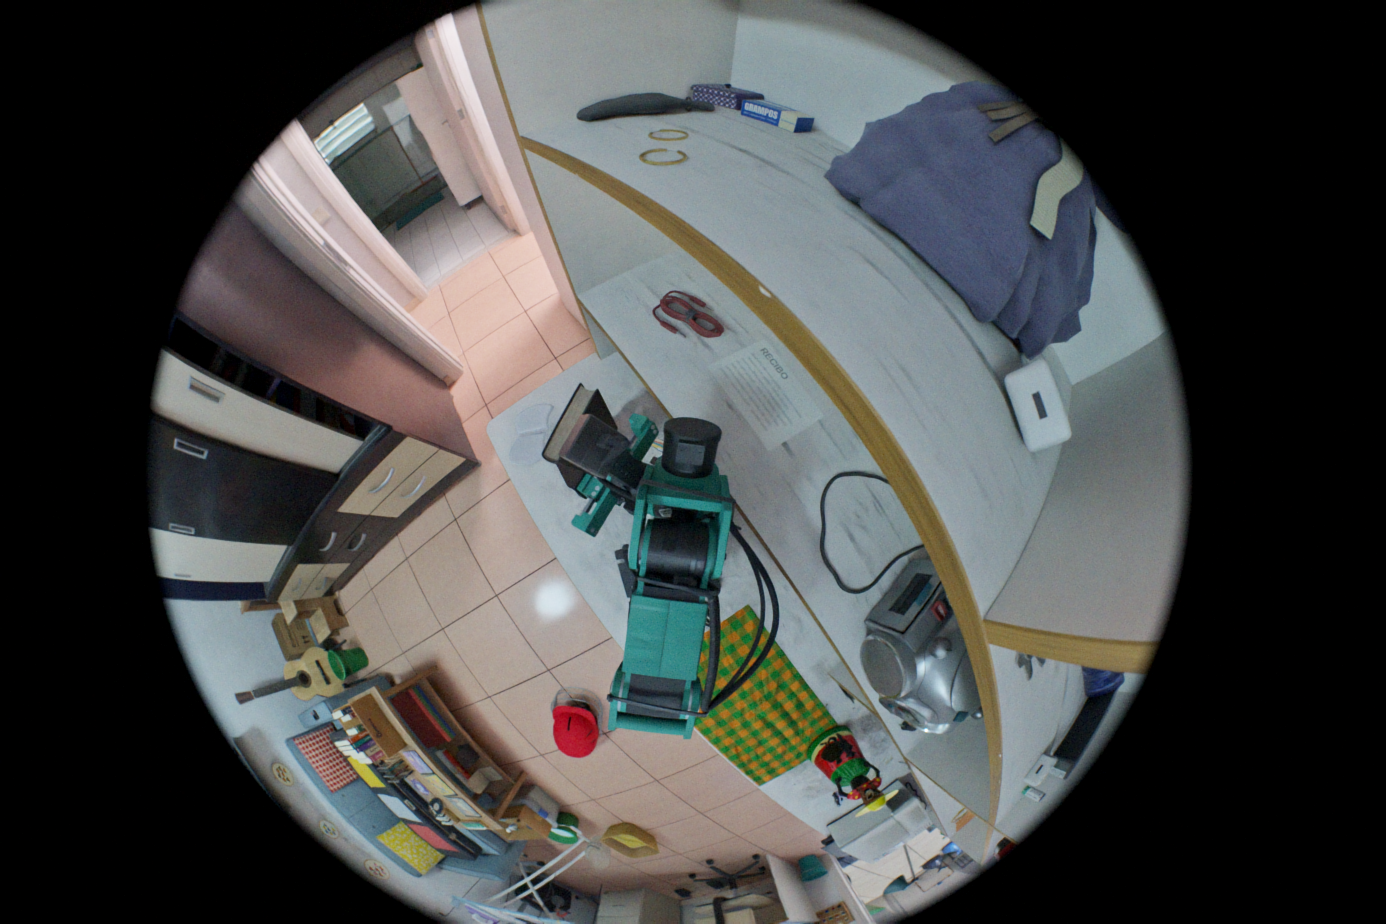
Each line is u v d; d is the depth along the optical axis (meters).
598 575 0.598
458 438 1.213
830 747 0.457
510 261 1.638
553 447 0.442
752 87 0.156
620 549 0.598
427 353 1.177
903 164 0.076
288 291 0.312
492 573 1.289
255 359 0.219
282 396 0.475
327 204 0.474
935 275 0.121
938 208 0.079
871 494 0.397
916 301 0.115
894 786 0.428
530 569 1.296
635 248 0.426
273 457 0.425
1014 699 0.072
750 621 0.578
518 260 1.637
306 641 0.891
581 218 0.319
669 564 0.260
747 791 1.052
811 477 0.402
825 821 0.435
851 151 0.095
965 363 0.109
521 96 0.113
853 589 0.373
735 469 0.404
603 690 1.192
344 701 0.687
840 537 0.387
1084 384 0.094
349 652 1.034
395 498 1.025
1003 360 0.111
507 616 1.252
